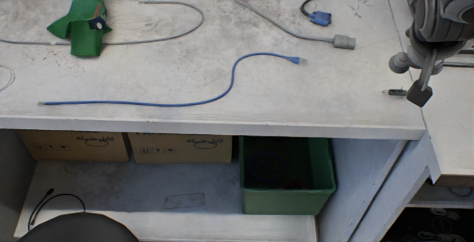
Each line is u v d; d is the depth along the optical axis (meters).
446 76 0.893
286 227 1.475
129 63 0.884
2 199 1.437
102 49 0.905
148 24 0.955
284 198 1.382
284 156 1.636
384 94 0.858
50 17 0.958
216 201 1.523
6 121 0.805
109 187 1.541
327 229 1.494
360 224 1.227
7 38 0.915
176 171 1.588
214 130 0.821
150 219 1.476
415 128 0.812
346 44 0.917
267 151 1.632
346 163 1.281
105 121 0.802
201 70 0.880
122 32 0.937
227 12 0.987
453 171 0.759
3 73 0.857
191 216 1.487
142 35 0.934
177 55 0.902
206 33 0.944
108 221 0.964
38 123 0.809
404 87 0.871
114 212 1.486
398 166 0.968
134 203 1.508
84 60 0.885
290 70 0.888
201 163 1.606
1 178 1.427
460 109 0.842
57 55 0.891
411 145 0.903
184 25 0.957
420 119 0.824
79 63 0.880
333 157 1.439
